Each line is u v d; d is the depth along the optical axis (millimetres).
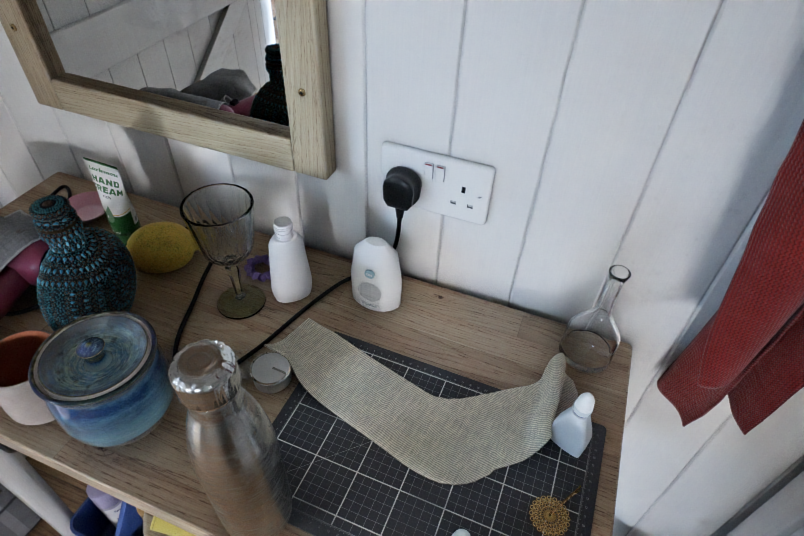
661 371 758
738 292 500
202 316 739
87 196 896
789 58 467
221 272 800
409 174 675
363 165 718
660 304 685
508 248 717
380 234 789
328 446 606
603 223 639
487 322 748
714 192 567
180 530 784
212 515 551
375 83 631
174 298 761
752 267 483
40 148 967
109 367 553
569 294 729
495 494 573
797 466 779
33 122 925
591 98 550
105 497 1091
